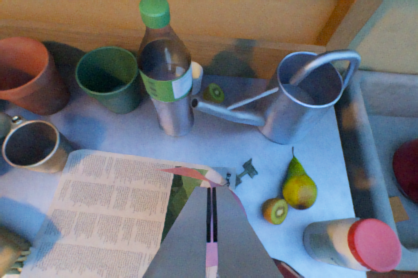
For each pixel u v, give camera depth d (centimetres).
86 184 38.0
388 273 115.2
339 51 30.3
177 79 27.3
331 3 40.8
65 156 35.9
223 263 7.6
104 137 41.6
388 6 41.0
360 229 26.1
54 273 32.9
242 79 49.3
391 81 54.9
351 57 31.3
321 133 45.8
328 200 40.6
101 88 42.4
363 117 49.4
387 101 61.7
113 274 33.4
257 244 8.5
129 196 37.9
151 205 37.7
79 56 44.7
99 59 39.4
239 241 8.7
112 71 42.4
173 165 40.6
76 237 34.9
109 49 38.7
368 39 48.0
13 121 33.8
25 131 35.1
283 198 40.1
